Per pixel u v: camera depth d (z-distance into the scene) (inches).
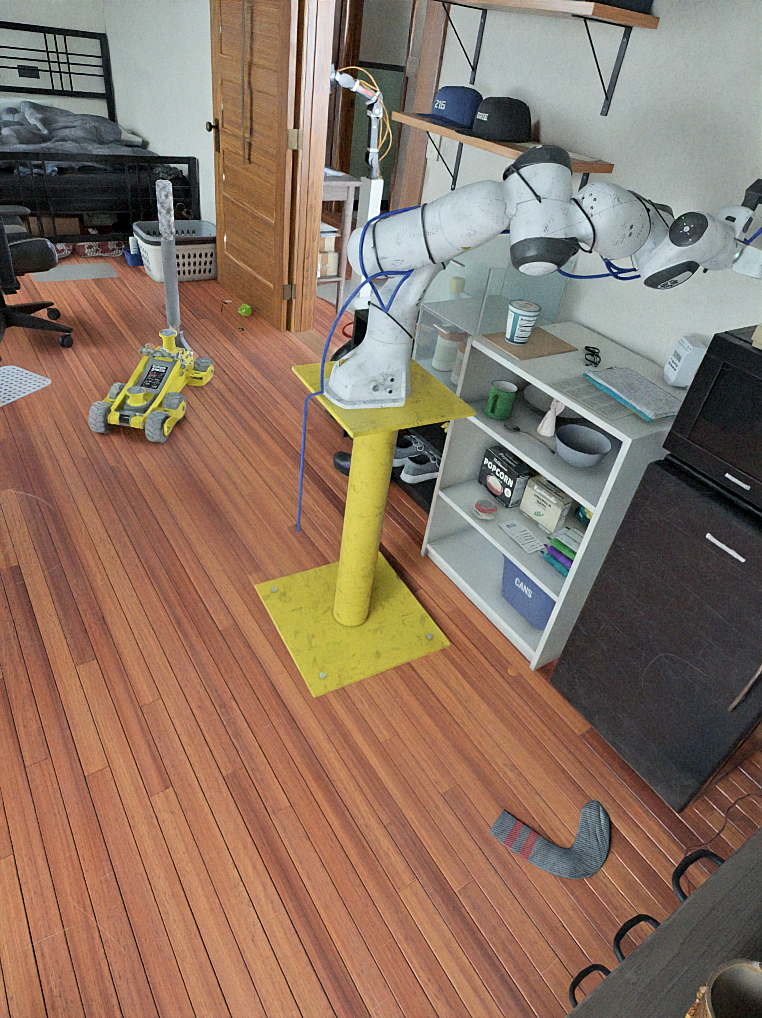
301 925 52.89
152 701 67.64
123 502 92.75
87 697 66.98
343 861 57.33
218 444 108.00
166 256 108.19
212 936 51.44
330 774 63.73
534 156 43.34
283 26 114.79
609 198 42.79
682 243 49.85
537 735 70.53
